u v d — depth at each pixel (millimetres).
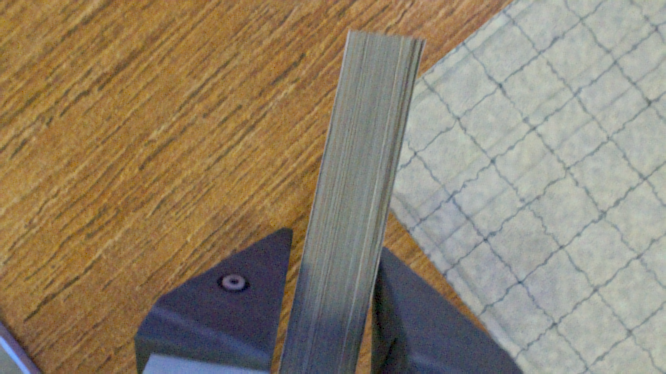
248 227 221
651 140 220
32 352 219
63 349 220
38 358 219
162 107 223
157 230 221
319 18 224
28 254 221
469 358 85
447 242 219
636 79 221
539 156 220
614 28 222
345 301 113
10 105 223
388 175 115
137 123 223
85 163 222
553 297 218
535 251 219
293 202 222
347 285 113
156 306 79
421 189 220
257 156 222
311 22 224
